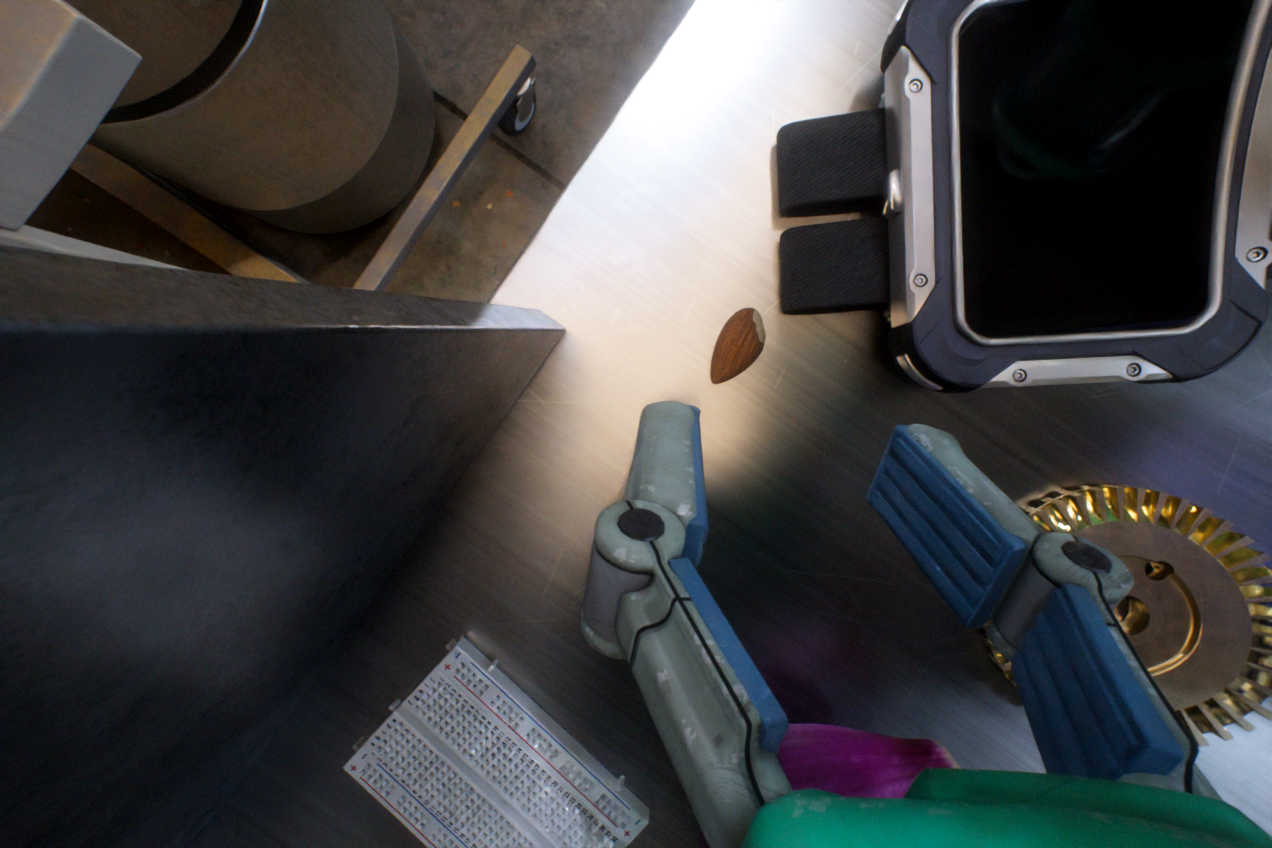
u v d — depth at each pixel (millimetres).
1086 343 173
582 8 1097
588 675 219
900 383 212
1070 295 171
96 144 739
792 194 199
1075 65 170
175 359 67
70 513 69
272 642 155
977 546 129
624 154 213
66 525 70
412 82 961
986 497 132
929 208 174
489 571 220
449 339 128
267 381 83
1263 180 171
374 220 1125
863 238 194
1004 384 176
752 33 210
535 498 218
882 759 173
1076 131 170
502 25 1104
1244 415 208
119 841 159
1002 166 171
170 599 99
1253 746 211
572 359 216
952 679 214
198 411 75
